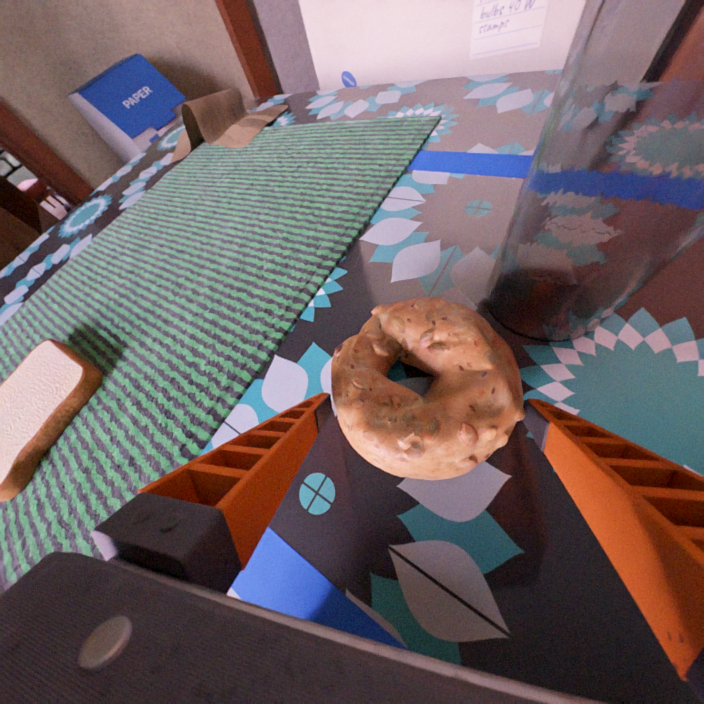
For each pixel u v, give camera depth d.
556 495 0.104
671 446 0.101
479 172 0.204
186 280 0.231
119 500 0.148
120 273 0.268
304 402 0.122
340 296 0.181
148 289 0.240
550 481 0.107
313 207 0.232
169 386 0.178
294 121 0.344
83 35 0.815
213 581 0.057
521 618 0.091
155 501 0.064
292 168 0.276
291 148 0.298
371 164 0.240
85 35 0.818
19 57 0.736
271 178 0.277
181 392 0.173
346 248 0.197
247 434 0.096
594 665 0.081
